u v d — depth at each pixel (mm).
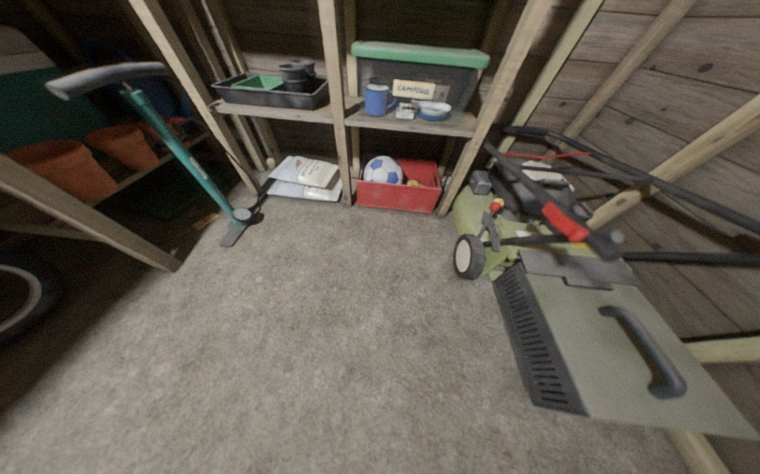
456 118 706
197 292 647
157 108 769
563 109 809
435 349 576
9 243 696
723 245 455
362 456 429
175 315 597
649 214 587
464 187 910
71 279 652
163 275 680
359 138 982
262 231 836
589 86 741
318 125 969
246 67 799
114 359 517
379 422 466
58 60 777
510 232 589
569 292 473
